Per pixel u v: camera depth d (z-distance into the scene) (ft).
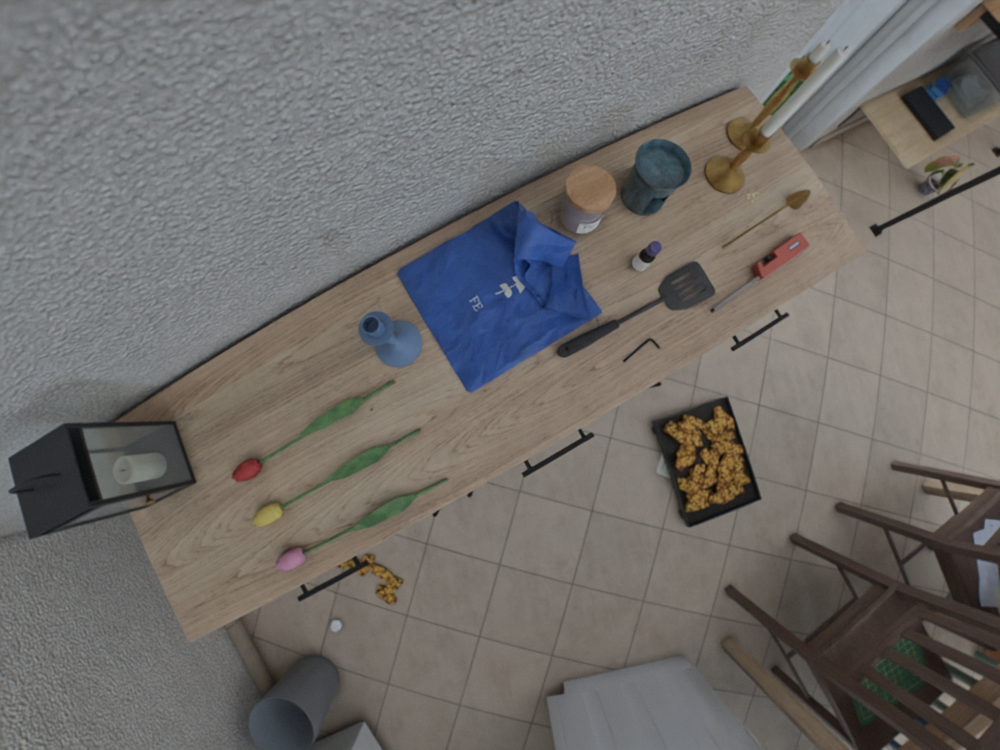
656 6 1.381
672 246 2.200
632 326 2.145
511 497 4.710
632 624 4.522
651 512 4.681
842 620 3.275
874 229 5.101
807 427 4.793
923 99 4.254
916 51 3.293
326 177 1.432
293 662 4.469
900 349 4.914
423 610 4.553
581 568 4.607
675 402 4.838
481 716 4.394
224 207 1.283
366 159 1.457
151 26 0.680
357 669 4.463
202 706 3.446
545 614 4.544
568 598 4.565
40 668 2.396
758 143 1.883
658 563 4.608
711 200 2.236
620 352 2.128
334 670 4.397
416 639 4.510
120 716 2.715
